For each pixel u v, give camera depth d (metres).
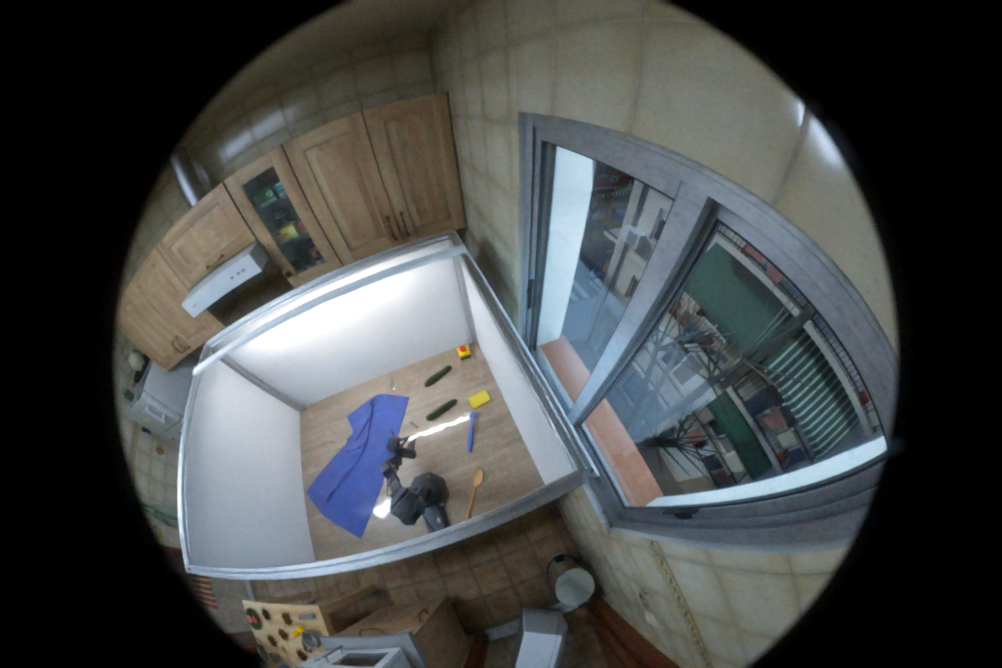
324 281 0.806
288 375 1.086
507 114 0.440
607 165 0.316
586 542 1.207
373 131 0.721
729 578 0.242
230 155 0.551
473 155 0.763
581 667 0.983
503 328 0.622
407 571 1.474
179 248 0.522
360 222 1.026
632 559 0.645
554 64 0.240
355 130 0.683
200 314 0.831
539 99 0.324
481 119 0.571
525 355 0.575
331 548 0.892
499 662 1.056
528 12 0.180
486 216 0.907
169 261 0.508
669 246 0.281
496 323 0.643
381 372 1.425
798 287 0.154
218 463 0.575
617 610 0.937
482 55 0.374
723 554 0.263
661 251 0.297
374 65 0.608
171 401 0.839
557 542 1.598
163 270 0.502
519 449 1.189
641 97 0.174
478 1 0.219
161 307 0.595
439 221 1.210
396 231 1.150
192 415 0.501
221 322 0.960
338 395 1.377
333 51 0.417
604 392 0.665
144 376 0.629
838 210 0.062
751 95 0.073
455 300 1.233
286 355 0.990
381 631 0.737
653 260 0.317
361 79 0.644
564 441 0.461
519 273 0.814
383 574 1.443
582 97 0.246
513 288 0.926
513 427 1.253
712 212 0.223
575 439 0.463
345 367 1.253
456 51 0.460
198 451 0.491
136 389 0.567
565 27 0.167
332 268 1.138
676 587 0.409
